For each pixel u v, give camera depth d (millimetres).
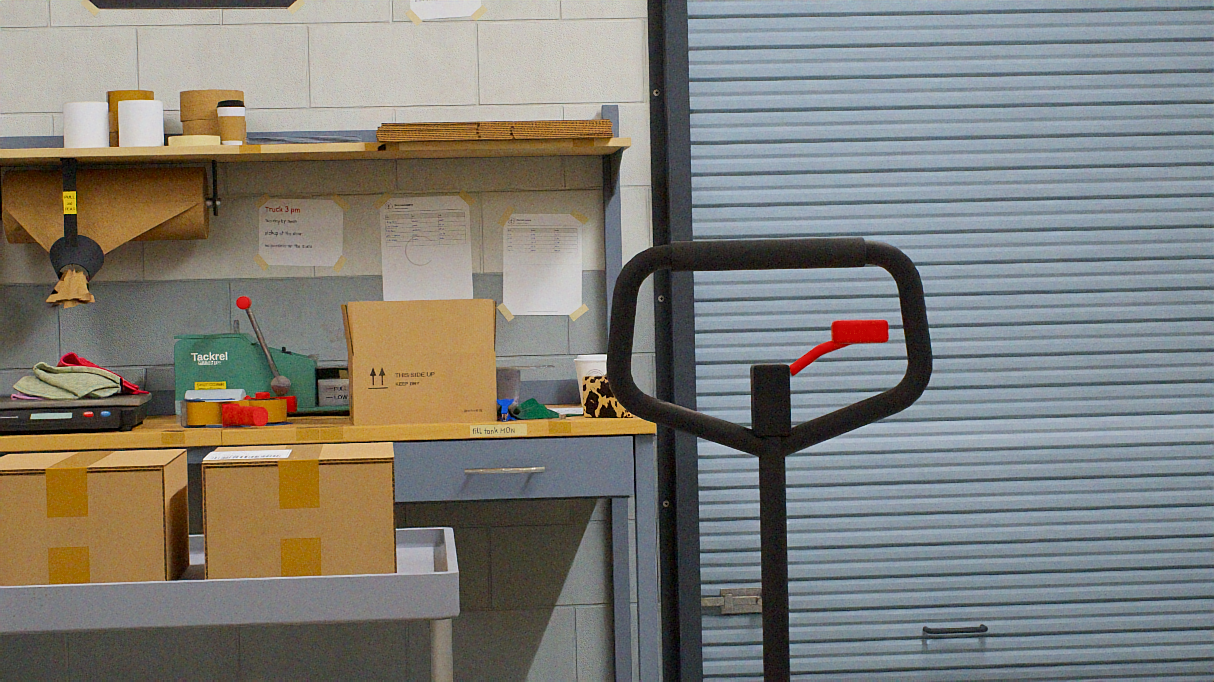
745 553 6064
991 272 6088
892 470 6084
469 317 5335
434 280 6039
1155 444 6134
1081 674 6126
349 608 2881
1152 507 6140
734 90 6033
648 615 5328
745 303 6050
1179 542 6137
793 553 6069
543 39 6050
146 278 5991
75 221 5645
